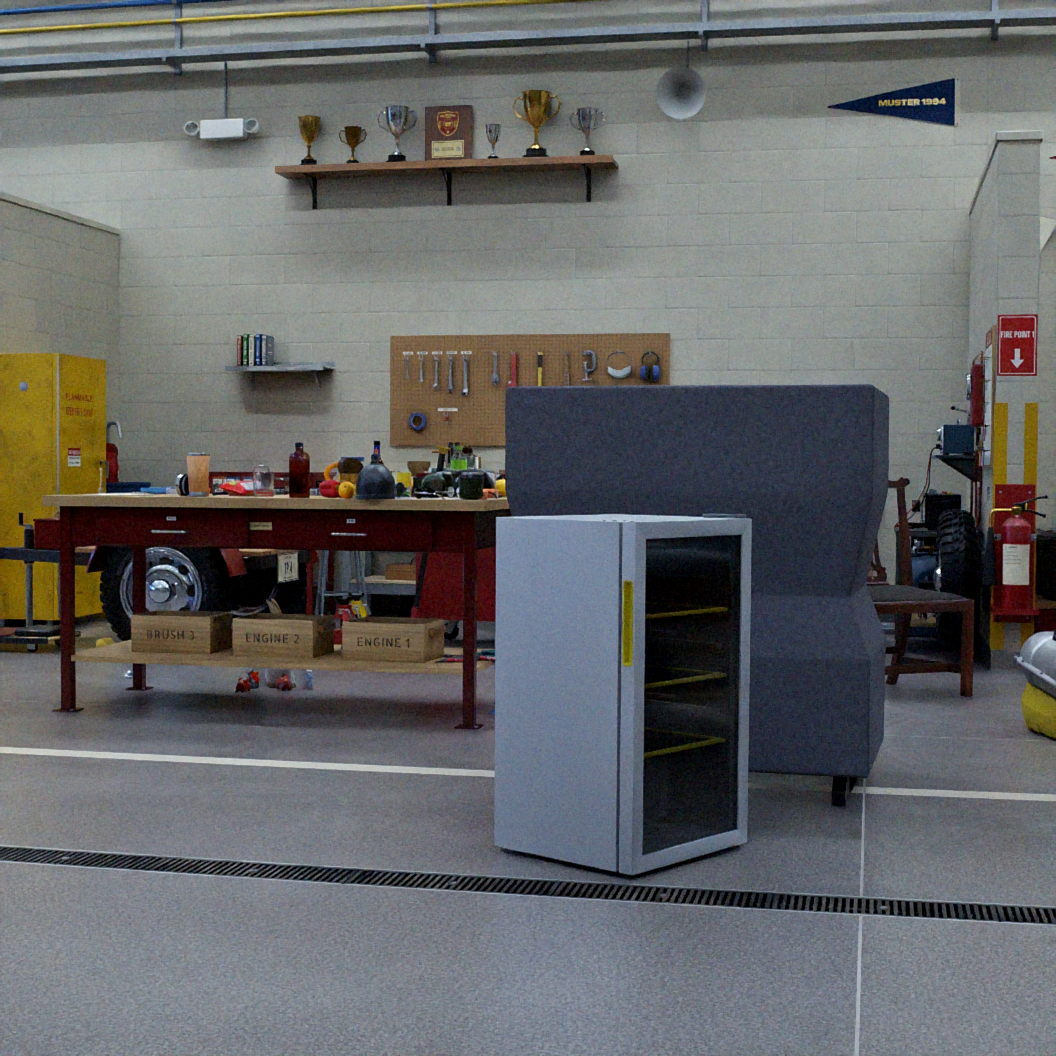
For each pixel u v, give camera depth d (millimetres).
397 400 11088
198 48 11048
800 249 10533
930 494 8827
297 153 11195
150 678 7537
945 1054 2733
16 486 9799
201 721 6281
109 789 4941
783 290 10565
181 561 8267
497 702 4165
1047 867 4037
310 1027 2852
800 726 4732
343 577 10644
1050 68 10179
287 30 11178
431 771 5287
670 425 4804
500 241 10930
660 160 10695
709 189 10637
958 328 10351
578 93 10788
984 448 8486
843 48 10432
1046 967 3217
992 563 7910
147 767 5309
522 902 3695
